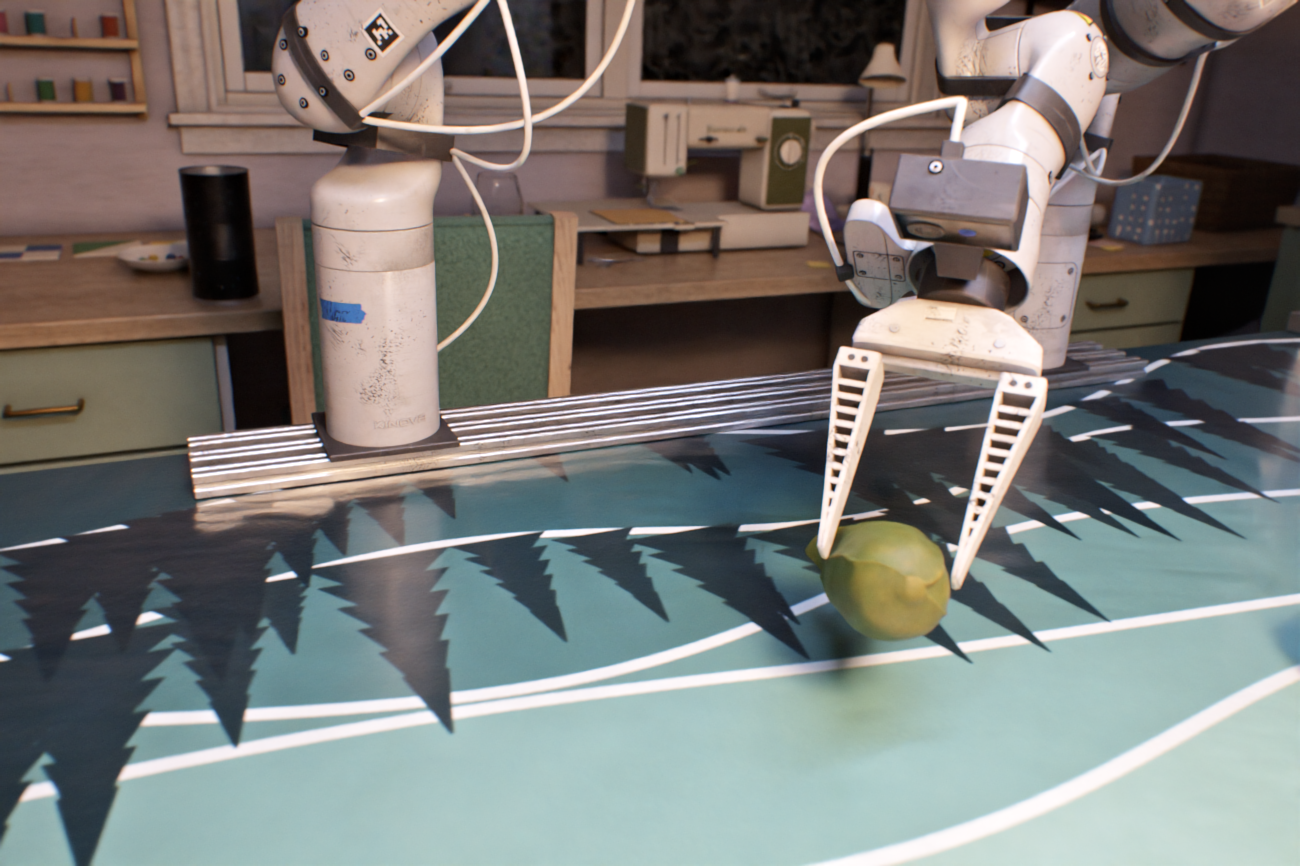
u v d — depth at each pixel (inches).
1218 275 128.59
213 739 21.61
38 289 67.22
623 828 19.78
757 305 111.63
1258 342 54.40
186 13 80.98
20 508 30.78
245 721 22.20
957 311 24.46
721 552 30.22
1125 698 24.43
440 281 61.45
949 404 43.14
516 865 18.80
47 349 61.90
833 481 23.46
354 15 28.00
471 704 23.09
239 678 23.59
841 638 26.27
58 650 24.27
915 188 22.07
